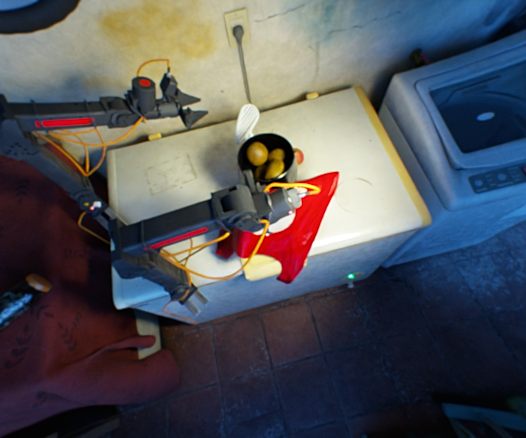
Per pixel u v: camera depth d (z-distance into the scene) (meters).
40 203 1.149
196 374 1.726
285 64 1.254
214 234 1.077
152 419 1.664
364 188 1.096
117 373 1.132
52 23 0.862
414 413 1.573
